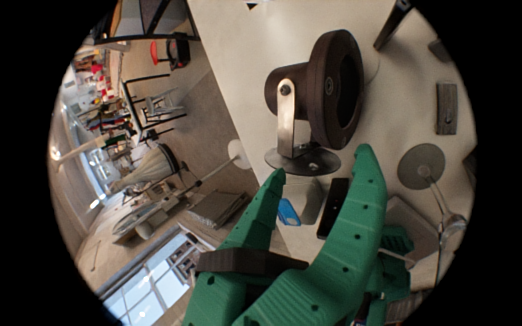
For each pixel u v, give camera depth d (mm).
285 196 195
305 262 56
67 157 2529
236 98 221
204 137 1917
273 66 166
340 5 91
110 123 2898
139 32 1026
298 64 108
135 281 1364
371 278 99
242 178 1861
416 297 146
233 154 1666
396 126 121
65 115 4434
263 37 152
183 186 3564
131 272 1332
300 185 203
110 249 1784
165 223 2258
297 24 125
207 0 153
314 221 178
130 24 771
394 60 93
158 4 459
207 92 1489
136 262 1487
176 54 1243
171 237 1987
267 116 207
